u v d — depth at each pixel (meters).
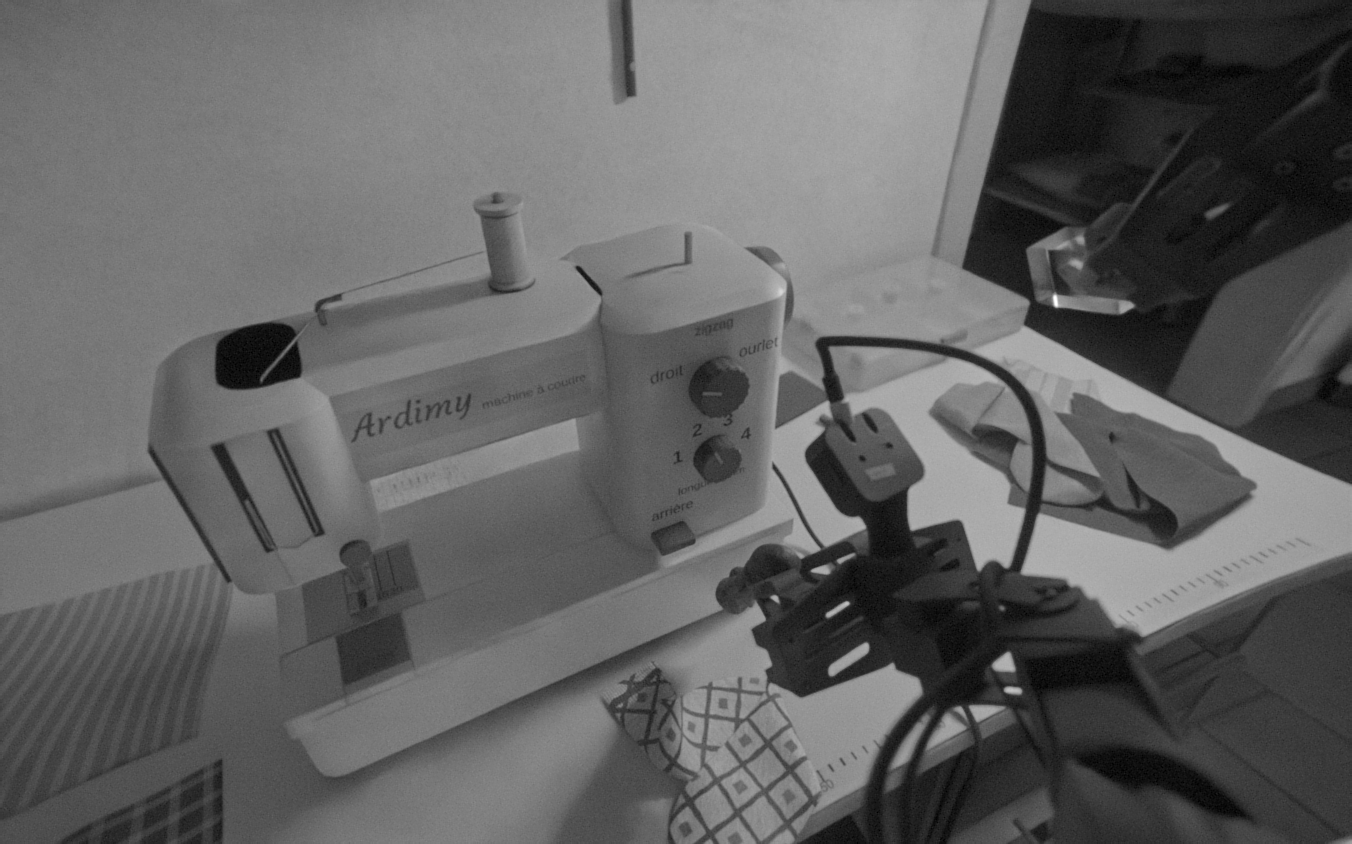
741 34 0.829
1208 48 2.620
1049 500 0.713
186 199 0.685
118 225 0.676
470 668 0.514
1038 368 0.886
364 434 0.432
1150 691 0.255
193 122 0.658
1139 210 0.325
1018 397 0.355
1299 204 0.324
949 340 0.890
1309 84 0.355
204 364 0.423
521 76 0.751
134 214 0.676
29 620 0.654
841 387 0.386
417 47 0.698
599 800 0.505
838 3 0.861
